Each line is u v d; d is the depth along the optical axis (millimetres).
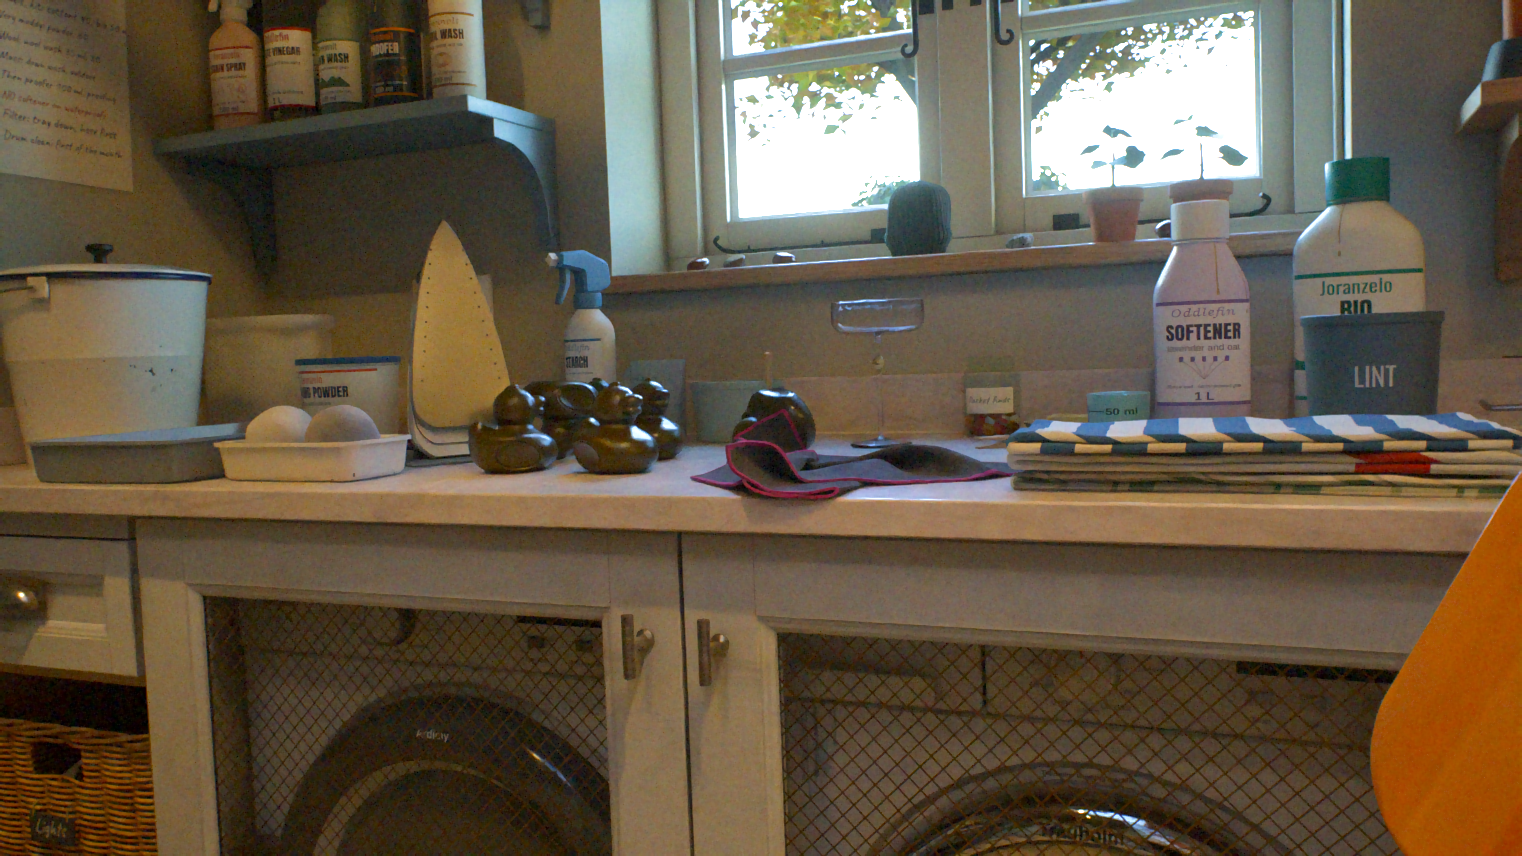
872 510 897
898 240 1598
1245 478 845
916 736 1033
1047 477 904
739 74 1868
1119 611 856
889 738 1043
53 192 1658
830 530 912
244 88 1813
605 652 1032
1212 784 848
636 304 1730
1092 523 835
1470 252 1318
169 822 1251
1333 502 788
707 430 1514
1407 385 1035
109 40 1738
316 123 1670
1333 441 817
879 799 1051
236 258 1947
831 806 1069
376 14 1684
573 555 1033
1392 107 1337
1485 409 1241
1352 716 809
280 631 1317
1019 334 1517
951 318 1550
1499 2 1291
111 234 1739
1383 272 1215
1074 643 874
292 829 1196
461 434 1383
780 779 978
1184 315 1309
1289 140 1557
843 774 1062
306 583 1155
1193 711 936
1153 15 1623
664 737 1010
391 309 1904
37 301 1429
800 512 920
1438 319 1038
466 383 1385
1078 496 866
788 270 1604
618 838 1038
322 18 1728
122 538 1252
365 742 1227
